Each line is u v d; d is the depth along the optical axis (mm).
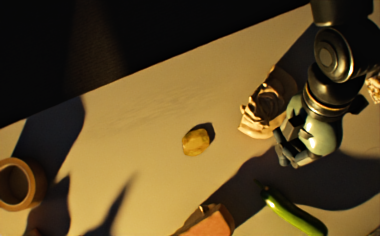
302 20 799
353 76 484
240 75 818
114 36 1654
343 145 780
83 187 872
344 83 514
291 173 796
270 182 803
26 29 1728
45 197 888
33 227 892
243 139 814
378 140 768
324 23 474
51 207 885
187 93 836
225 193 818
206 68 830
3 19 1751
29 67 1721
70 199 877
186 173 833
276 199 768
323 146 579
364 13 475
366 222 768
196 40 1594
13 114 1730
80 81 1676
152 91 849
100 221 864
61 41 1696
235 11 1569
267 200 775
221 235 767
